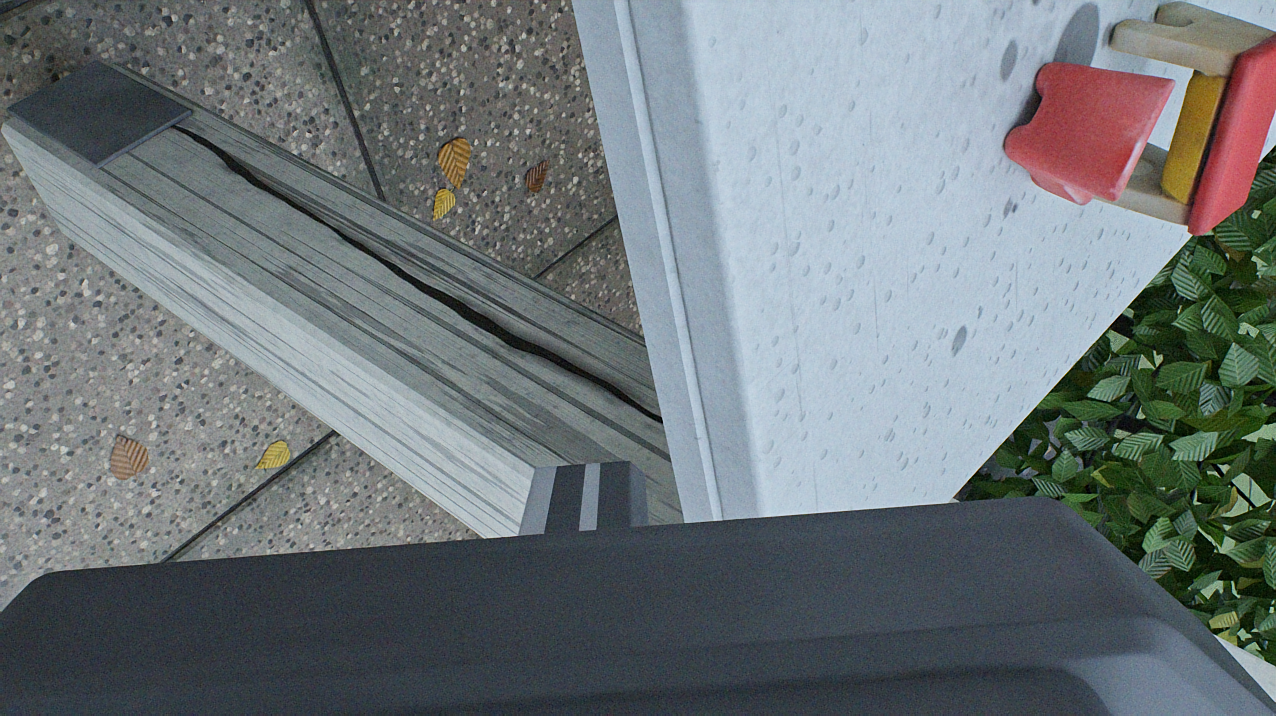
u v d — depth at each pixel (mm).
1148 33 406
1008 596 95
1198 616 1624
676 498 518
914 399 418
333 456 1260
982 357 445
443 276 651
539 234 1348
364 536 1338
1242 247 1278
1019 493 1714
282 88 1053
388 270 662
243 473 1186
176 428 1111
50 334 991
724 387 347
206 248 704
